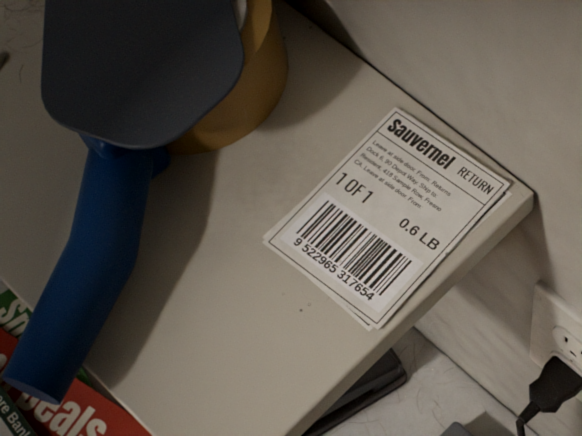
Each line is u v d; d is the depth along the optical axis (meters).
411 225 0.526
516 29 0.435
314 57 0.568
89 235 0.488
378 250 0.521
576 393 0.672
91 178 0.500
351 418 0.874
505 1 0.425
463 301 0.754
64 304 0.478
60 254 0.529
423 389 0.882
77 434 0.861
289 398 0.498
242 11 0.516
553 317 0.634
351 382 0.513
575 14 0.396
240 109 0.530
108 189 0.497
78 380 0.878
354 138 0.548
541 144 0.495
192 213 0.535
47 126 0.557
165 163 0.532
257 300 0.516
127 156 0.505
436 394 0.880
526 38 0.434
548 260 0.590
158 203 0.538
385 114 0.553
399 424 0.871
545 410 0.667
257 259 0.525
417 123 0.547
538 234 0.574
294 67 0.566
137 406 0.498
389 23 0.515
